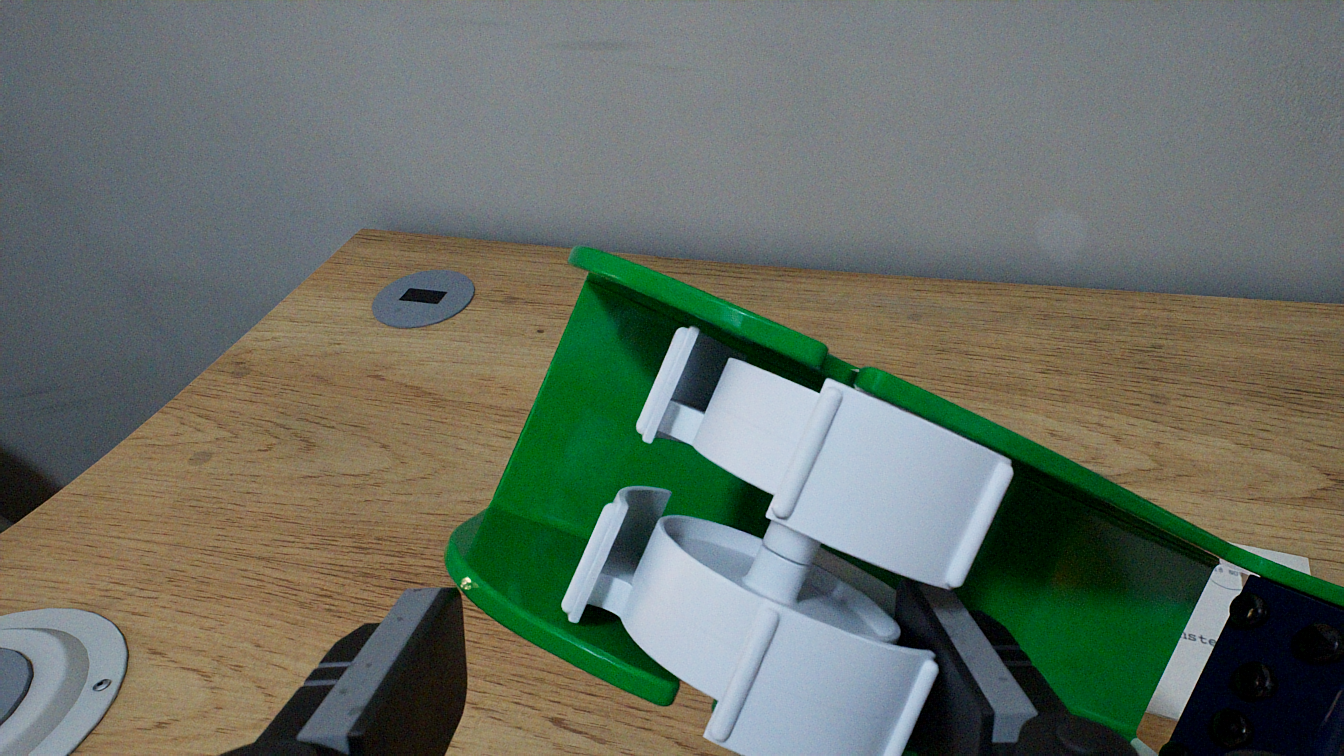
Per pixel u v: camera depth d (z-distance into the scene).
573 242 0.695
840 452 0.098
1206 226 0.565
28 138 0.758
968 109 0.544
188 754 0.377
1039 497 0.194
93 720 0.391
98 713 0.393
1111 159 0.547
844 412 0.097
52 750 0.383
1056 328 0.561
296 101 0.661
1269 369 0.520
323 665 0.108
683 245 0.671
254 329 0.610
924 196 0.593
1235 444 0.476
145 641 0.422
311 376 0.567
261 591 0.439
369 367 0.571
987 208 0.589
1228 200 0.550
